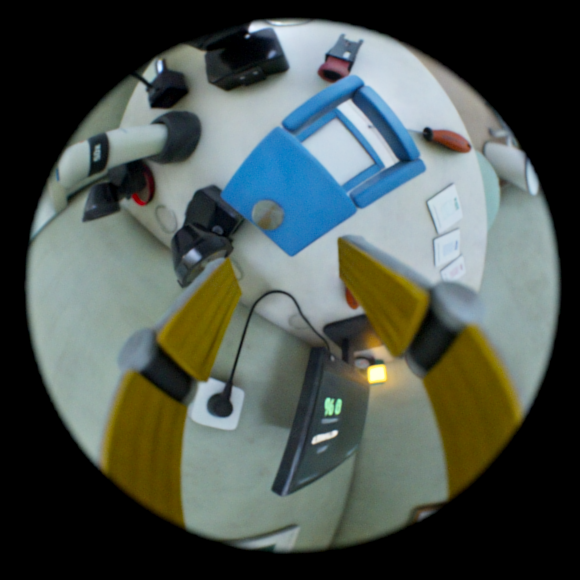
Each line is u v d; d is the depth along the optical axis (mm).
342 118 76
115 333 115
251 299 319
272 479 139
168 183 146
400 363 491
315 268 234
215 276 60
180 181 146
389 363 530
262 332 342
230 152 123
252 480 119
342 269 75
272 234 83
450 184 90
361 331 331
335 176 126
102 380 63
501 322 173
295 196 66
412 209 137
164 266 226
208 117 83
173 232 214
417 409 308
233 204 72
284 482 78
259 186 63
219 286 63
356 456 314
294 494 122
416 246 170
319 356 204
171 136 69
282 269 246
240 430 187
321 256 217
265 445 194
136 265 178
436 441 154
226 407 156
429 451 142
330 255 213
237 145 116
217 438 151
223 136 106
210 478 82
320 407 165
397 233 166
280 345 363
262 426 220
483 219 91
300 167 55
